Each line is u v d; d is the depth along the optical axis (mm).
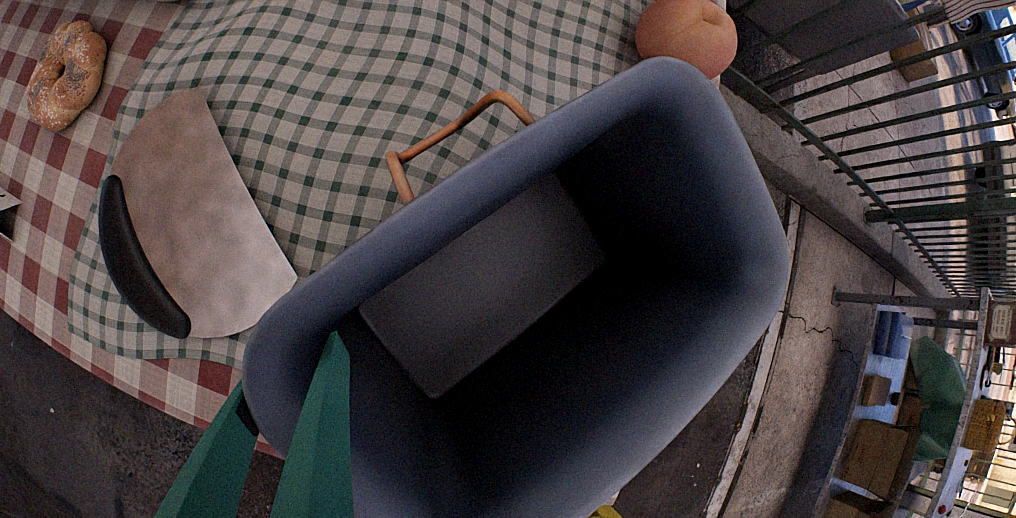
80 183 161
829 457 1581
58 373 548
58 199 152
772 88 1330
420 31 253
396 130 246
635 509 1142
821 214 1501
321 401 83
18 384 457
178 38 188
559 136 131
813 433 1506
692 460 1226
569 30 292
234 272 201
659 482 1176
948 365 1677
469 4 265
